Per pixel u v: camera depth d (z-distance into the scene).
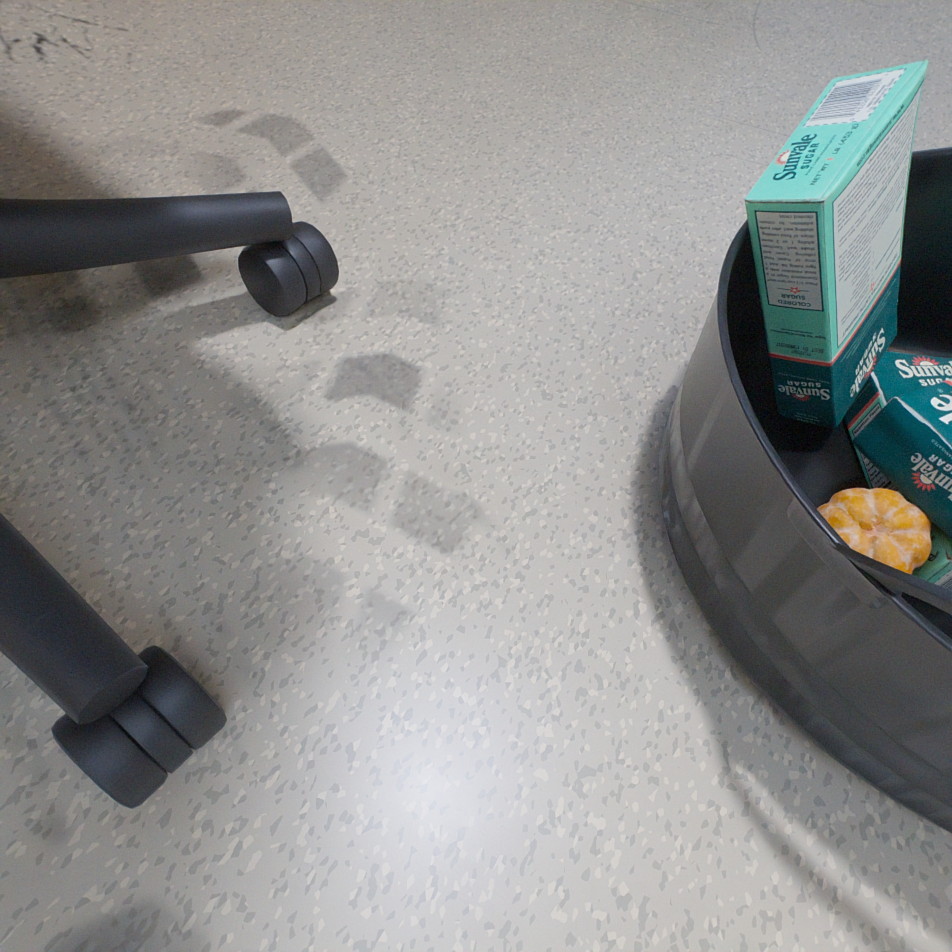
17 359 0.428
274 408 0.431
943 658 0.239
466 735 0.331
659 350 0.505
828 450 0.463
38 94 0.584
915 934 0.310
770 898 0.308
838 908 0.310
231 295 0.484
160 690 0.279
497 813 0.314
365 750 0.322
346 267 0.516
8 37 0.617
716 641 0.376
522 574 0.385
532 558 0.392
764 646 0.325
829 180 0.321
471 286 0.521
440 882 0.296
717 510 0.327
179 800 0.301
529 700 0.345
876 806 0.337
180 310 0.469
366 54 0.704
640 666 0.363
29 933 0.273
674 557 0.404
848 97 0.347
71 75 0.607
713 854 0.315
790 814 0.330
